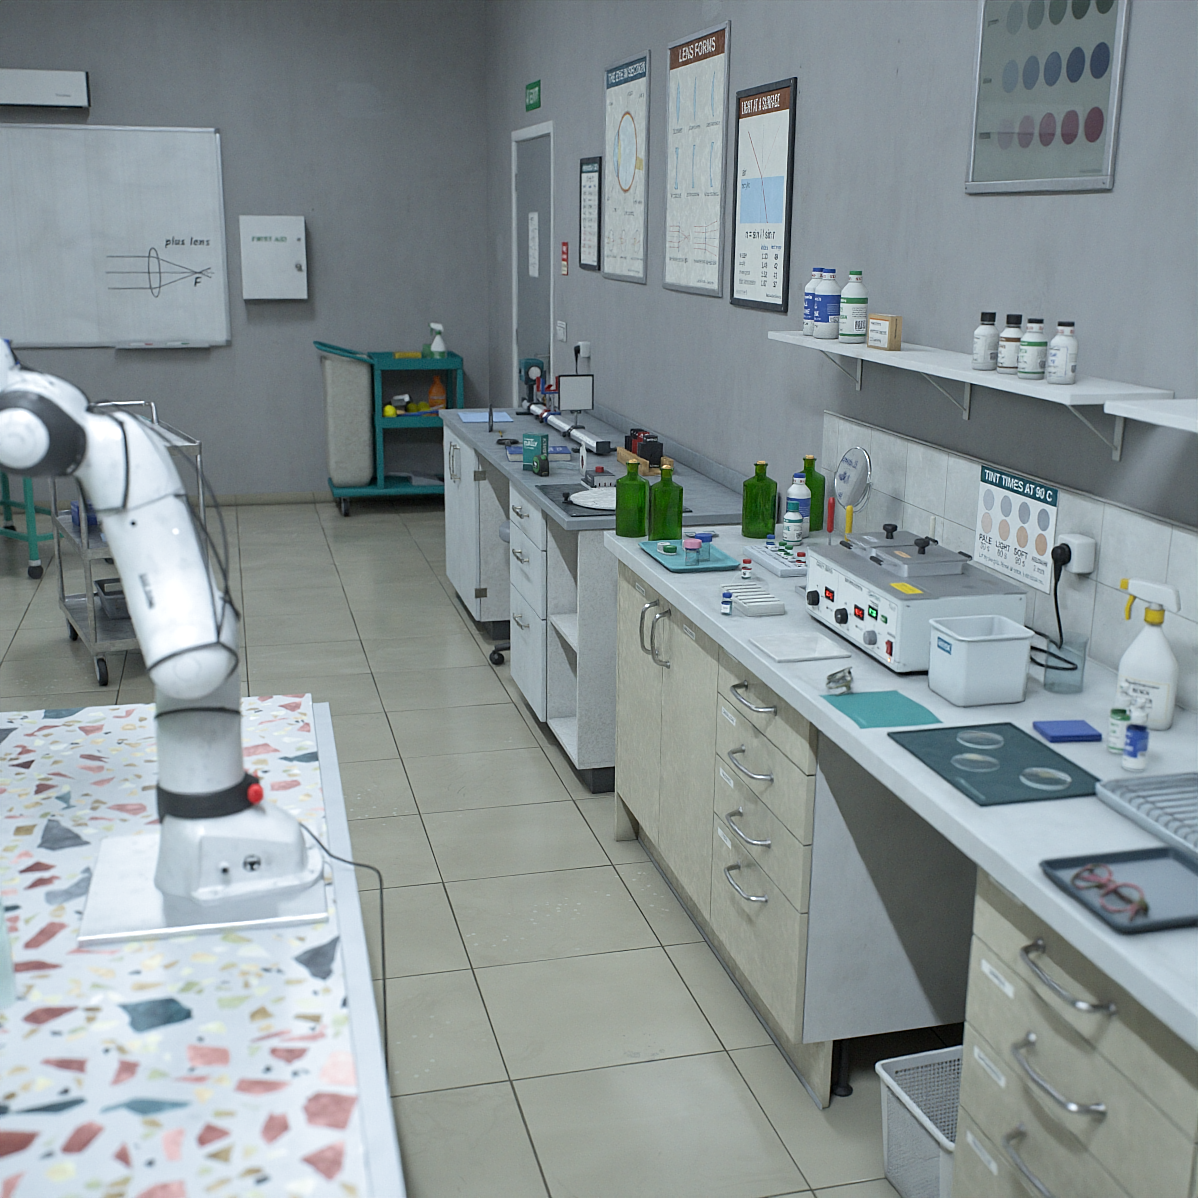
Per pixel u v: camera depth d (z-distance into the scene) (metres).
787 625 2.914
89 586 5.145
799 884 2.667
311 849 2.011
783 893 2.751
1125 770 2.157
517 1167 2.616
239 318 8.336
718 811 3.104
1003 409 2.983
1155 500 2.508
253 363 8.418
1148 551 2.516
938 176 3.197
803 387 4.010
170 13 7.851
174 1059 1.544
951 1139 2.644
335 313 8.465
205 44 7.933
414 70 8.239
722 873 3.101
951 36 3.108
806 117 3.889
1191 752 2.234
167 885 1.895
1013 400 2.943
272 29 7.999
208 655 1.755
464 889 3.699
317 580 6.837
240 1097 1.479
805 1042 2.747
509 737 4.789
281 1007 1.648
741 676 2.915
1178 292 2.417
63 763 2.375
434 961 3.339
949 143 3.142
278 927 1.834
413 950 3.388
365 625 6.088
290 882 1.911
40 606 6.330
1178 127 2.395
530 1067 2.926
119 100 7.894
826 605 2.864
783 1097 2.834
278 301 8.367
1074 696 2.494
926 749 2.223
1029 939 1.884
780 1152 2.666
